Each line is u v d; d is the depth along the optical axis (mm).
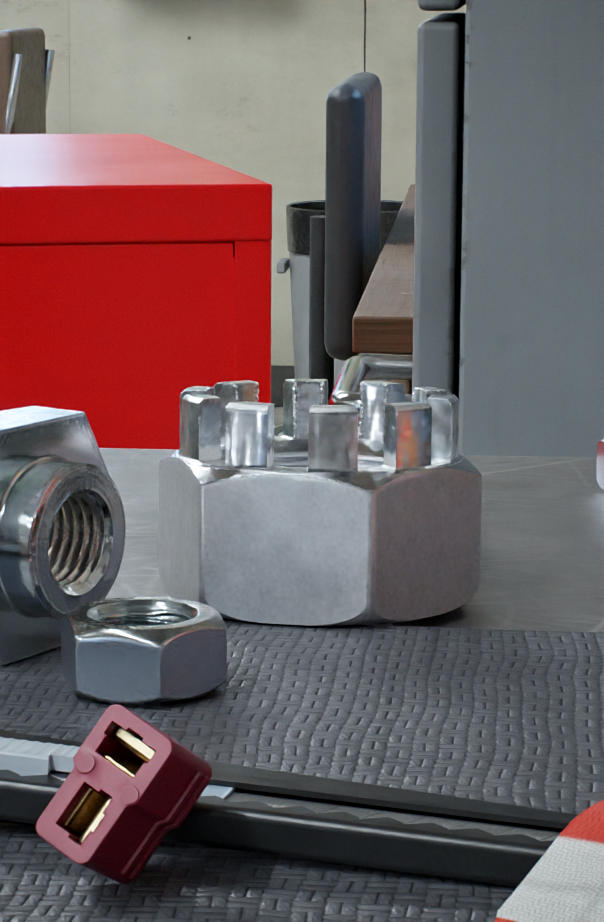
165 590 418
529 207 956
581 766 325
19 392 1619
